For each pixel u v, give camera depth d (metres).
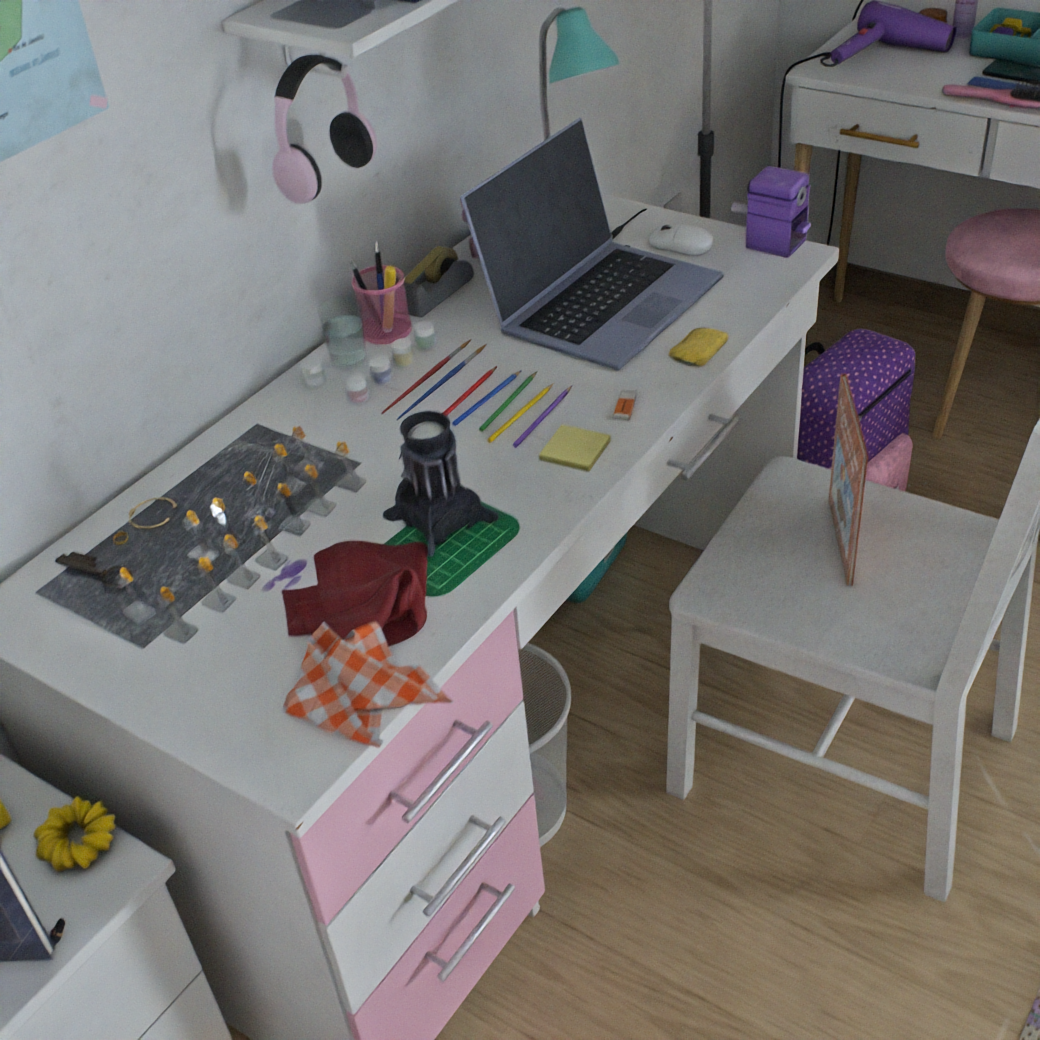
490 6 2.215
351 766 1.426
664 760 2.331
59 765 1.732
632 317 2.055
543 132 2.297
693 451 1.982
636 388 1.932
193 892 1.718
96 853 1.542
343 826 1.475
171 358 1.862
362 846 1.526
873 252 3.384
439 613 1.598
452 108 2.217
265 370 2.036
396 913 1.652
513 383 1.968
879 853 2.147
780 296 2.097
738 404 2.075
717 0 2.878
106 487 1.838
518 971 2.036
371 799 1.508
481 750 1.706
